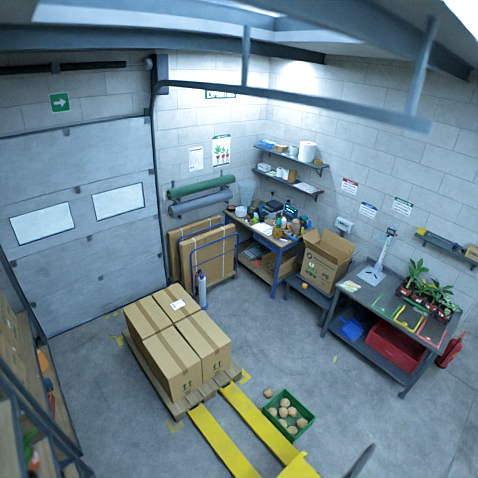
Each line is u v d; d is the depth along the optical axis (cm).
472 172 210.5
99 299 323.4
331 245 344.1
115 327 323.7
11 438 92.4
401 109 241.8
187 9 161.5
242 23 190.6
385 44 87.7
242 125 362.7
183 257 333.1
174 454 210.3
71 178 245.3
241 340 320.5
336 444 220.4
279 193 409.4
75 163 241.9
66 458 183.8
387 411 244.8
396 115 101.1
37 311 274.3
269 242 351.3
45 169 226.0
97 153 251.7
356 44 174.9
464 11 47.0
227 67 308.5
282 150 357.0
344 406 251.7
